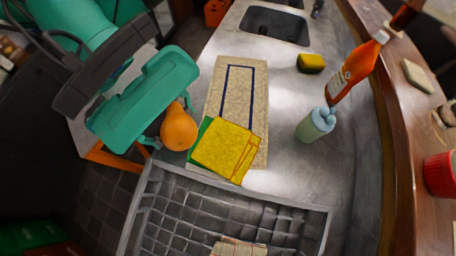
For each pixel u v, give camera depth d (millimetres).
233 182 344
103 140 199
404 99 206
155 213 334
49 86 756
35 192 730
